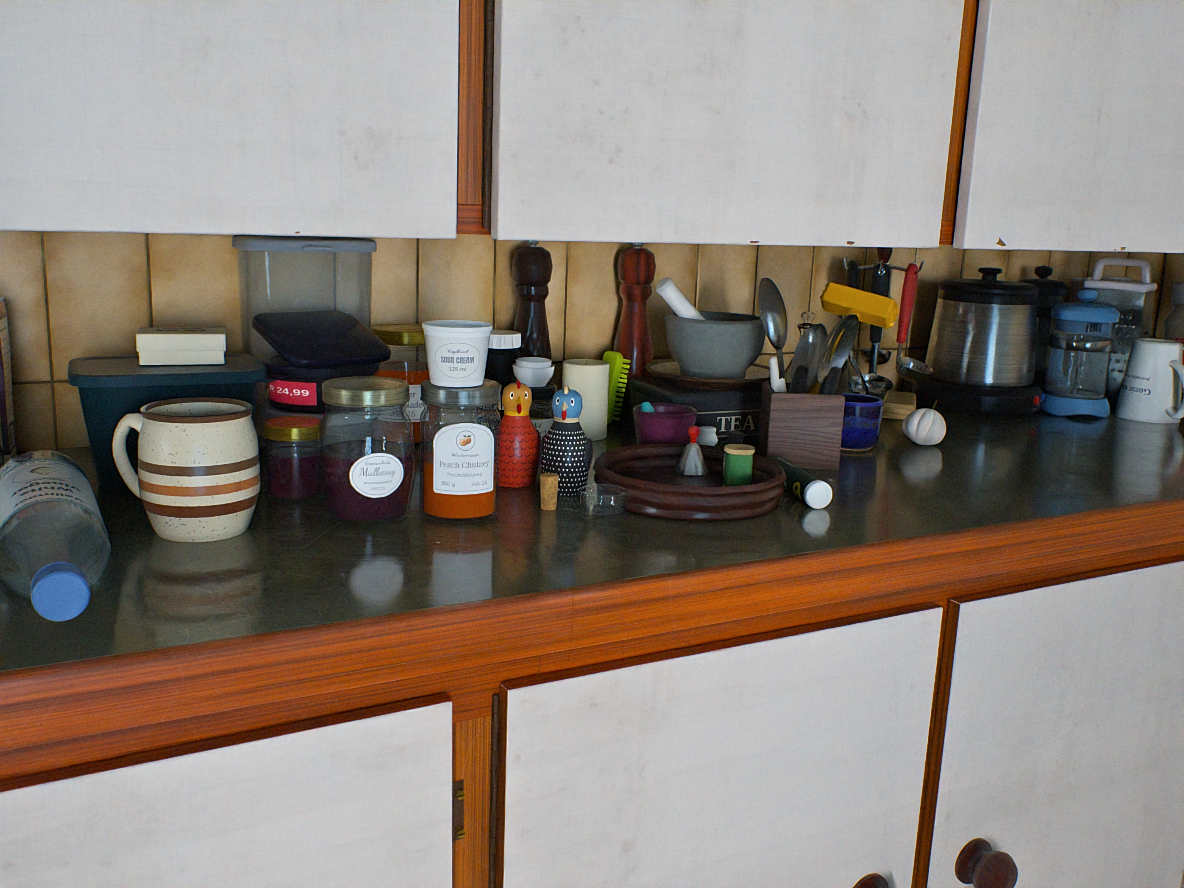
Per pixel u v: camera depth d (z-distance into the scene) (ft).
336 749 2.495
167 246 3.832
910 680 3.368
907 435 4.373
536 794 2.788
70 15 2.196
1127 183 3.791
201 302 3.924
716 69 2.924
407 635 2.402
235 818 2.414
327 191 2.508
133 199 2.320
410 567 2.715
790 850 3.274
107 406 3.161
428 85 2.567
